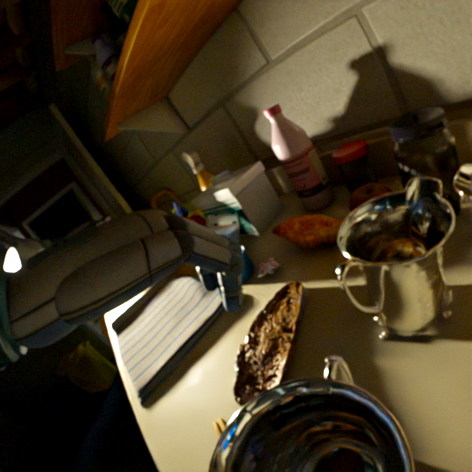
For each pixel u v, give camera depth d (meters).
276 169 0.588
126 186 1.704
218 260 0.121
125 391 1.708
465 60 0.186
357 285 0.258
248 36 0.381
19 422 1.608
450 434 0.095
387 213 0.178
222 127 0.632
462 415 0.098
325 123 0.428
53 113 1.139
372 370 0.172
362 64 0.298
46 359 1.901
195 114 0.660
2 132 1.589
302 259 0.362
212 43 0.439
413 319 0.148
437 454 0.091
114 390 1.792
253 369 0.232
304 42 0.331
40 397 1.820
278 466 0.107
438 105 0.258
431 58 0.219
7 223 2.539
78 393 2.048
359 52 0.286
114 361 2.210
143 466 1.024
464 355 0.127
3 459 1.073
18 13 0.741
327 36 0.298
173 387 0.290
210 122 0.647
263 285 0.368
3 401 1.575
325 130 0.440
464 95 0.218
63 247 0.095
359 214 0.184
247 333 0.303
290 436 0.111
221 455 0.090
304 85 0.396
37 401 1.795
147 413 0.270
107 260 0.091
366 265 0.145
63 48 0.478
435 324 0.163
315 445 0.132
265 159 0.618
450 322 0.154
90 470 1.117
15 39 0.925
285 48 0.360
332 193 0.443
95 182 1.636
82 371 1.711
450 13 0.156
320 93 0.388
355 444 0.122
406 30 0.214
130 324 0.516
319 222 0.349
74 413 1.779
